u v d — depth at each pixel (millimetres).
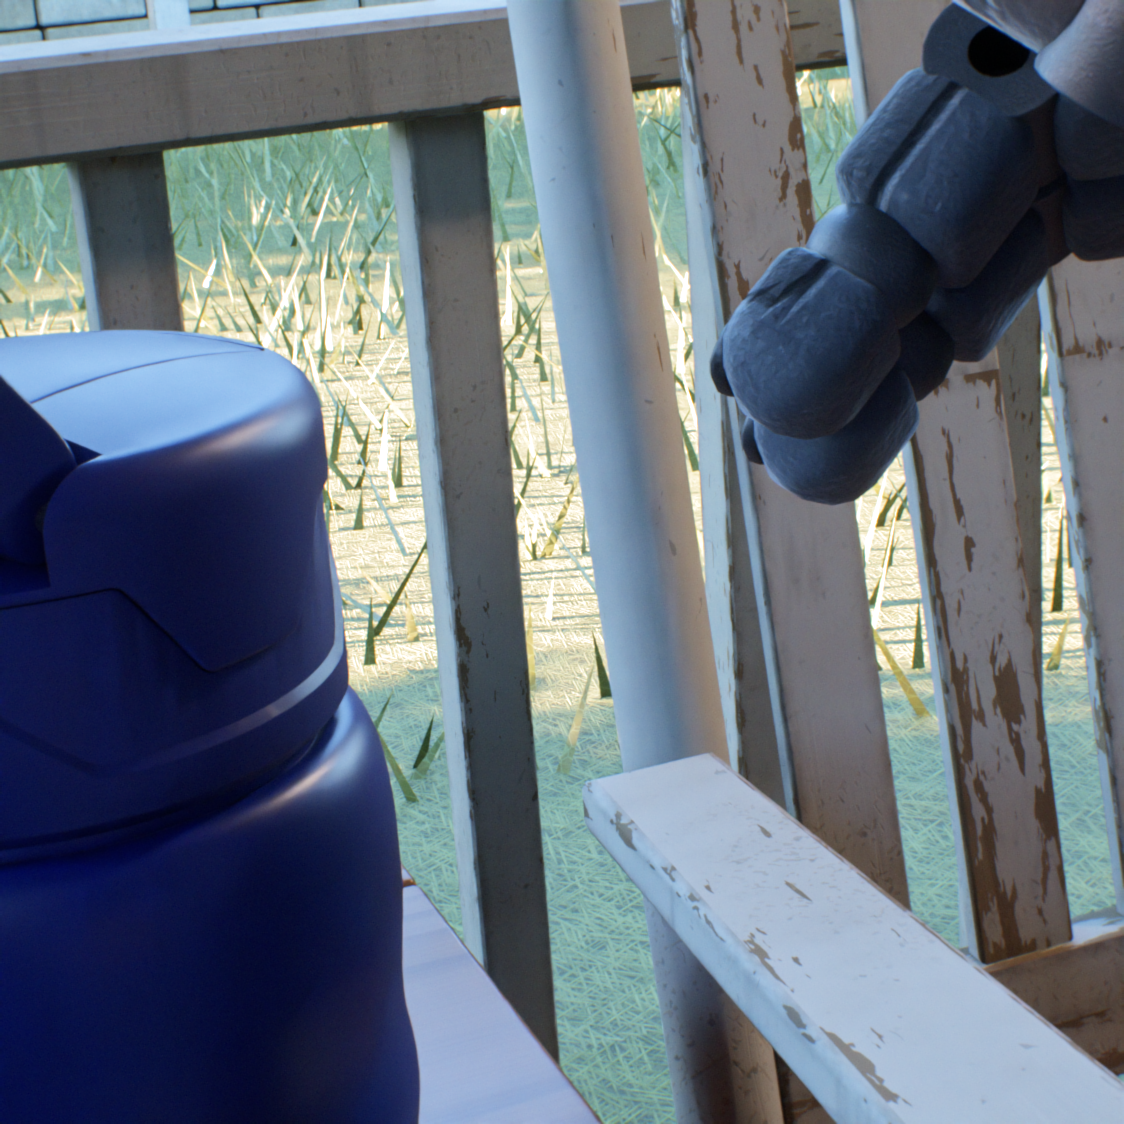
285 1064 224
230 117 865
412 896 651
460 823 1030
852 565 782
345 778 231
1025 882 813
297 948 222
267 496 215
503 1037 573
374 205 5696
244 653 215
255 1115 224
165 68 851
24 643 203
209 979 216
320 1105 230
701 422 1028
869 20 773
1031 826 812
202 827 216
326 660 231
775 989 598
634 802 712
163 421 212
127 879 211
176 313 899
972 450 796
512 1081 553
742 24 757
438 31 887
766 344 234
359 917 231
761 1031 607
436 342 944
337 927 227
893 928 623
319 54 872
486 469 968
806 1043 576
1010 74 236
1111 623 820
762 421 239
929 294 239
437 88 893
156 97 853
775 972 605
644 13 918
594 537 750
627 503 740
